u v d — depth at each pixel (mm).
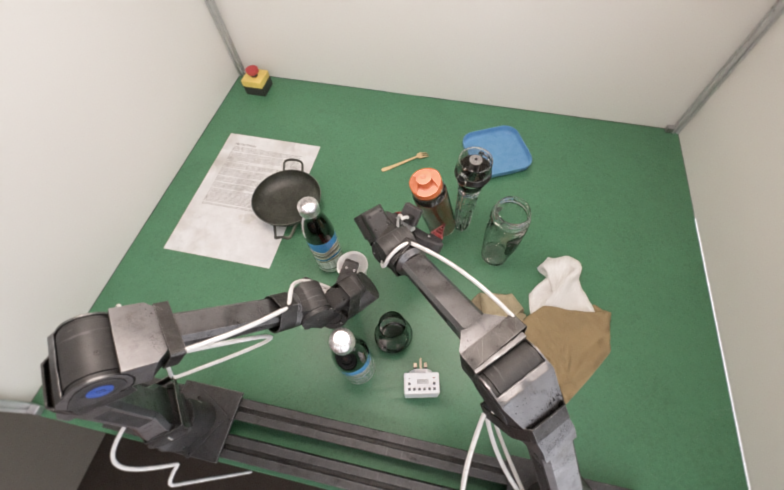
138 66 918
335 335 598
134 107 926
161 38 969
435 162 1113
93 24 795
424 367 800
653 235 983
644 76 1039
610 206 1029
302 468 702
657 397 791
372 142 1155
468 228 1000
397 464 738
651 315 878
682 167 1092
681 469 728
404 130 1178
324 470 706
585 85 1099
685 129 1123
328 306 590
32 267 759
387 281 928
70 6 745
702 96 1036
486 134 1157
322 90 1273
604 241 976
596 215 1015
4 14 645
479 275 933
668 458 737
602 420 771
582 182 1070
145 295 918
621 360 829
